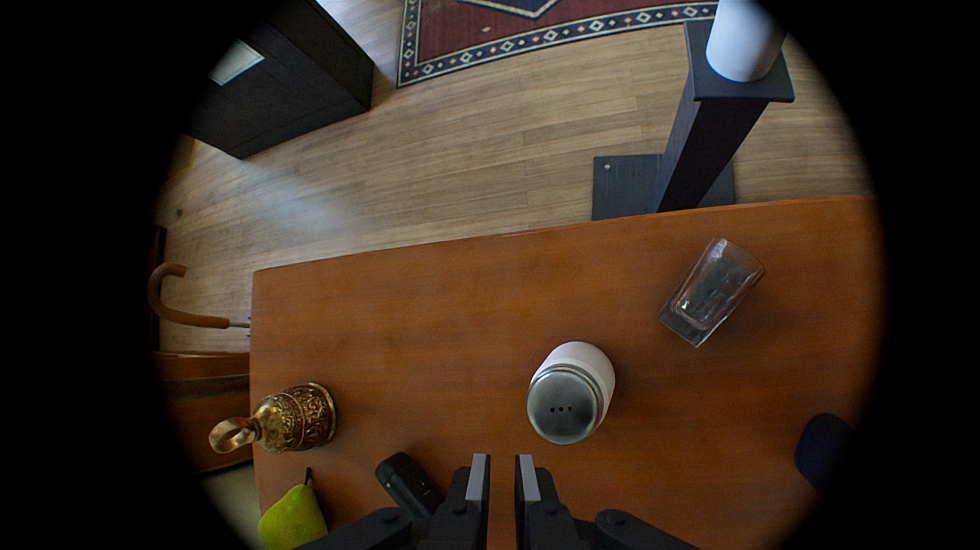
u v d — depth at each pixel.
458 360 0.291
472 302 0.294
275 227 1.585
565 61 1.260
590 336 0.263
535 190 1.228
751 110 0.433
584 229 0.275
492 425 0.276
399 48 1.509
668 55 1.150
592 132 1.195
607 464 0.248
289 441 0.271
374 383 0.311
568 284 0.273
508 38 1.340
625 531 0.079
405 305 0.312
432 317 0.303
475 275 0.296
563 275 0.275
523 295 0.282
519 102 1.291
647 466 0.240
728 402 0.230
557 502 0.094
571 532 0.079
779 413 0.219
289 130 1.559
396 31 1.534
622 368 0.254
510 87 1.311
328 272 0.342
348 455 0.310
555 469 0.258
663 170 0.774
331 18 1.227
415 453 0.291
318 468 0.319
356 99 1.411
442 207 1.326
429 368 0.297
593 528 0.088
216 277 1.689
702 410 0.235
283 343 0.350
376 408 0.308
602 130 1.186
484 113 1.327
